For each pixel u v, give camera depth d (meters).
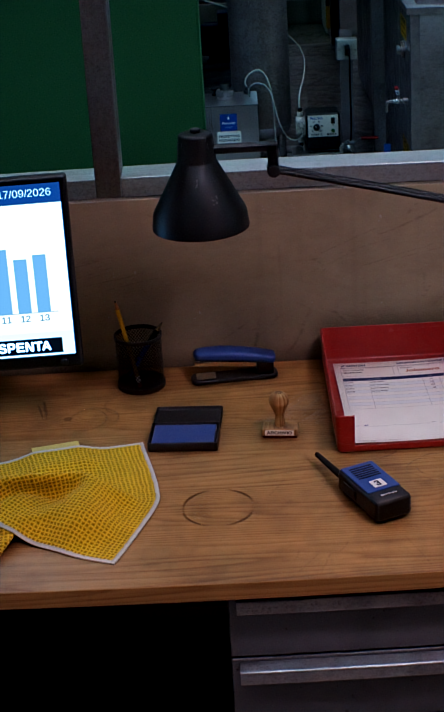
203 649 2.692
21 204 2.178
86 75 2.325
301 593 1.885
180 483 2.131
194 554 1.947
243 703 2.012
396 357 2.487
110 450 2.235
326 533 1.977
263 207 2.407
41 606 1.892
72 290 2.231
